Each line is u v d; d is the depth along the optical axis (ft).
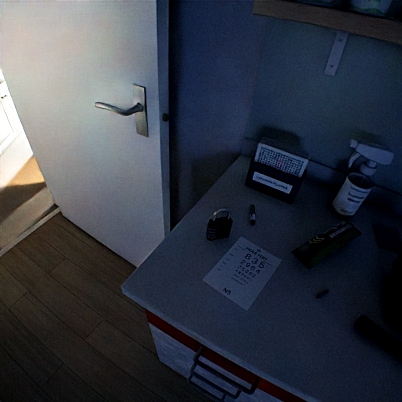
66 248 4.906
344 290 1.526
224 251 1.731
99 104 2.154
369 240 1.838
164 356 2.741
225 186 2.231
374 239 1.846
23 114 3.672
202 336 1.311
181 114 2.789
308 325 1.361
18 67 2.956
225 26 1.968
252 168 2.093
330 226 1.934
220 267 1.632
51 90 2.821
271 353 1.248
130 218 3.577
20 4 2.223
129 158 2.726
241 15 1.848
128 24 1.726
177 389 3.239
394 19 1.111
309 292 1.517
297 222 1.954
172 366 2.956
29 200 5.825
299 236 1.851
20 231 5.131
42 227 5.253
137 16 1.647
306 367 1.190
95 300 4.166
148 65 1.861
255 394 1.816
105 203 3.767
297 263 1.676
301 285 1.554
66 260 4.704
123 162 2.838
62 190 4.556
